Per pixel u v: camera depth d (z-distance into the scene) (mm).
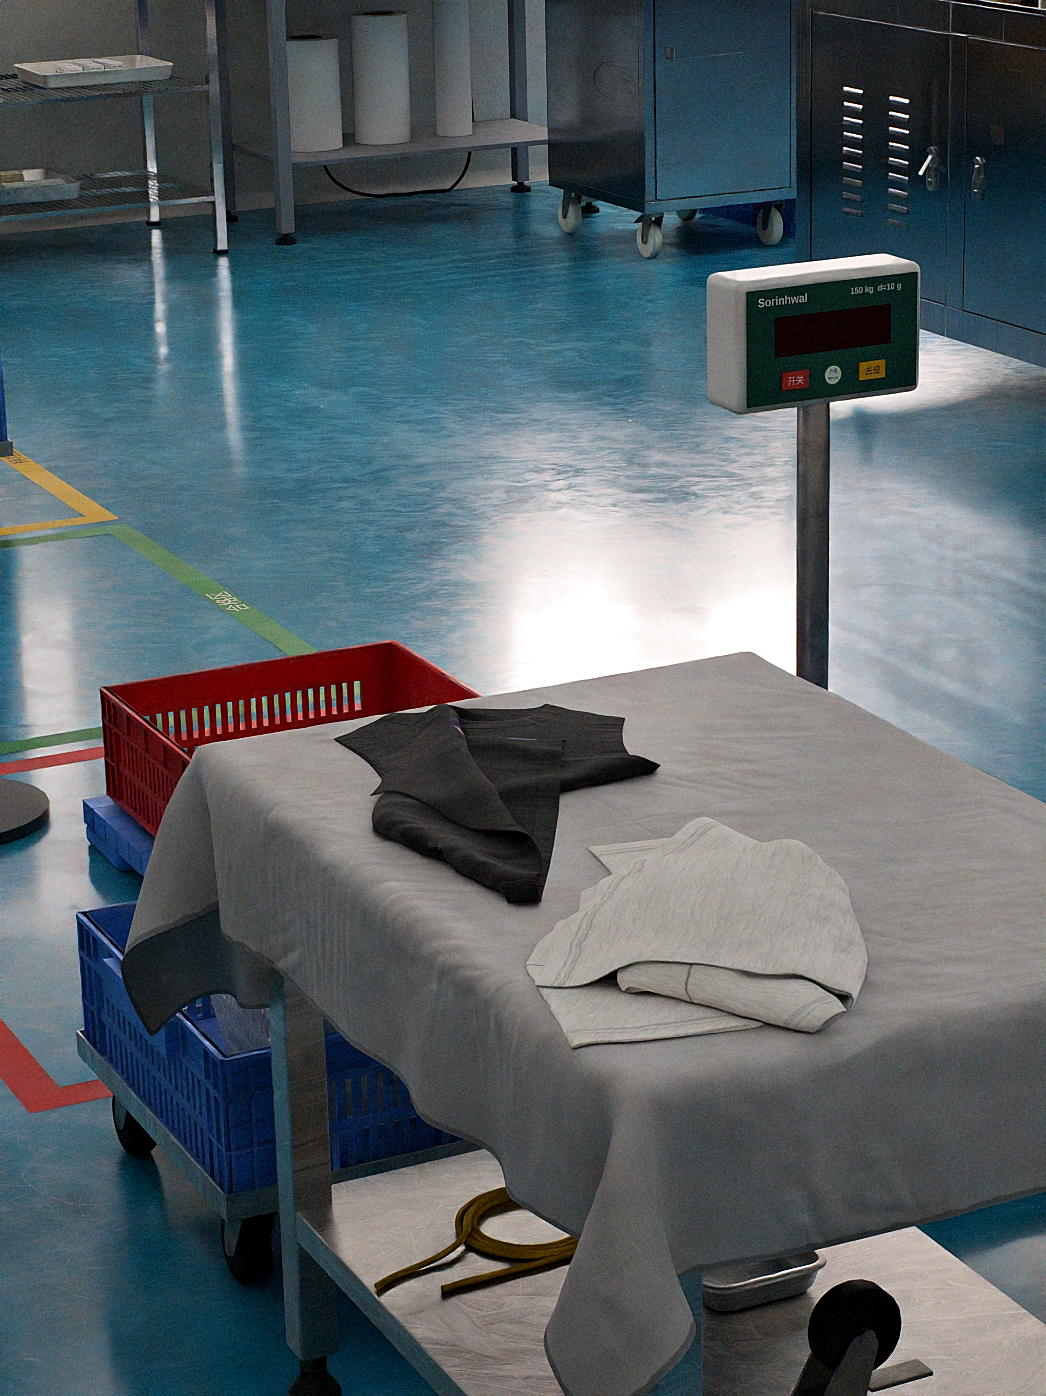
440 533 5839
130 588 5540
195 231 8975
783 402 3593
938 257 6529
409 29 9417
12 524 5969
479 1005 2287
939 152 6467
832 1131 2179
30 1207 3329
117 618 5368
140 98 8979
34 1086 3611
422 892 2440
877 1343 2494
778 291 3552
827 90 6814
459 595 5452
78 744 4749
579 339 7451
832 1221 2202
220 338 7556
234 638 5243
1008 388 6861
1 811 4426
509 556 5680
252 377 7139
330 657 4412
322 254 8585
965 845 2515
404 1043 2437
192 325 7711
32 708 4917
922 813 2586
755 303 3543
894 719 4772
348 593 5479
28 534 5898
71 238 8912
